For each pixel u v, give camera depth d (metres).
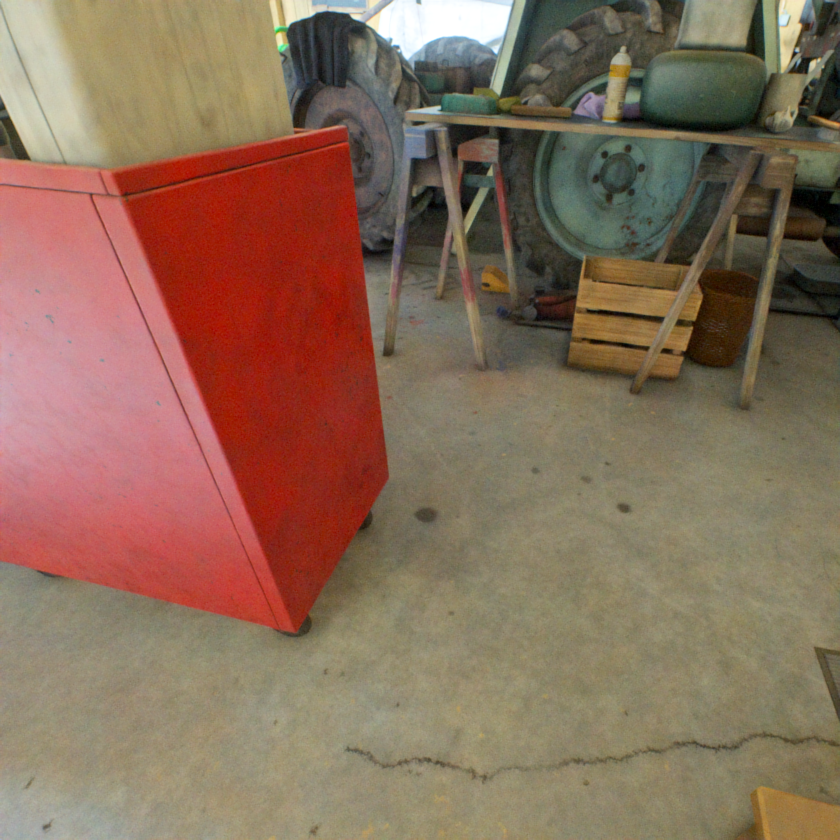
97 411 0.624
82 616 1.056
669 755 0.887
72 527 0.835
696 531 1.324
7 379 0.624
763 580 1.204
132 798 0.805
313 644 1.028
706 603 1.146
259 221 0.606
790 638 1.082
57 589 1.105
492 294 2.599
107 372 0.574
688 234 2.200
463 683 0.977
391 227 2.791
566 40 1.862
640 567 1.221
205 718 0.905
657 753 0.889
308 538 0.878
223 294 0.570
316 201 0.716
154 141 0.481
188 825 0.779
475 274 2.832
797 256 3.410
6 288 0.527
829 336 2.365
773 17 1.701
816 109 2.330
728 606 1.141
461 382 1.880
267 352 0.669
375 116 2.556
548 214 2.329
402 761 0.863
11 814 0.781
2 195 0.456
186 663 0.984
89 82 0.413
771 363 2.115
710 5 1.336
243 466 0.663
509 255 2.282
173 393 0.571
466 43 3.265
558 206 2.335
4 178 0.444
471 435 1.619
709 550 1.273
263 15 0.595
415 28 3.895
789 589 1.186
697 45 1.390
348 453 0.978
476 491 1.412
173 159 0.475
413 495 1.389
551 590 1.159
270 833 0.776
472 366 1.980
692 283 1.572
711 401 1.848
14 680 0.945
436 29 3.881
